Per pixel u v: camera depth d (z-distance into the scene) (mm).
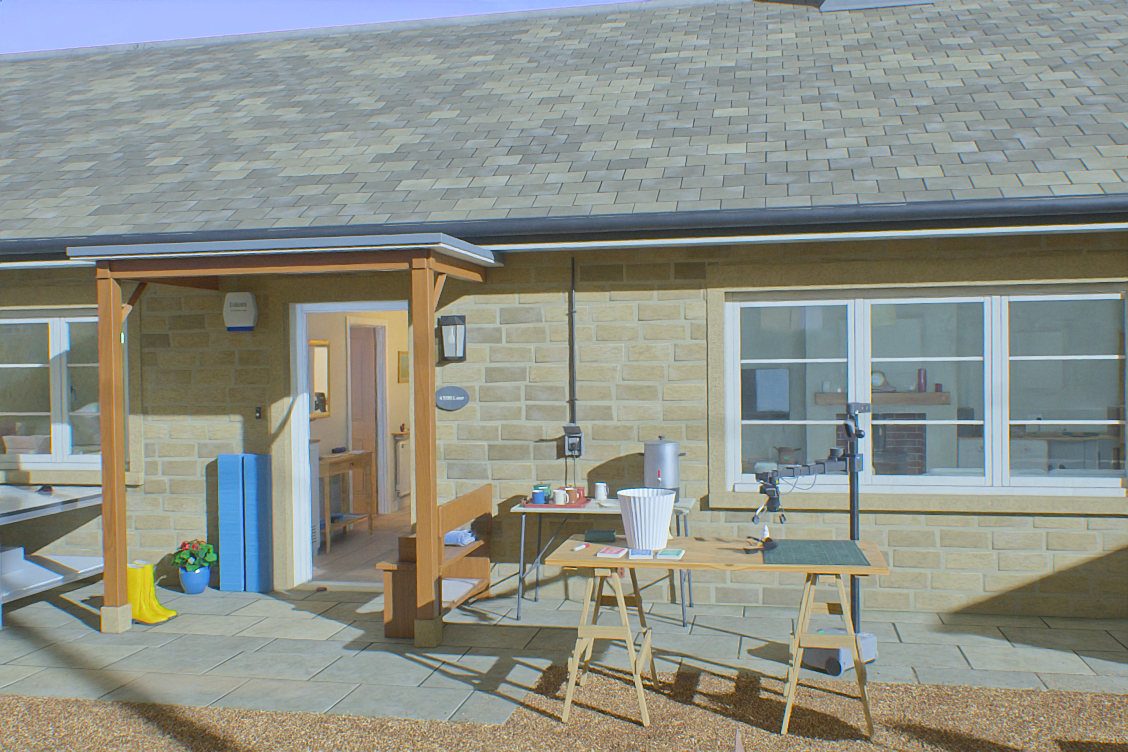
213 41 12840
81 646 6053
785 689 5005
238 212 7321
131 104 10555
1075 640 5912
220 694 5147
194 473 7617
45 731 4667
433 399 5967
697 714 4778
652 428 6929
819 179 6623
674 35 10513
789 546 4856
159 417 7663
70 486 7825
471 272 6773
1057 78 7882
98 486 7777
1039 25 9269
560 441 7059
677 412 6894
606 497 6882
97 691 5222
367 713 4841
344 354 10004
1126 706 4825
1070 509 6371
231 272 6152
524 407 7105
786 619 6459
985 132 7031
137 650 5953
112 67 12313
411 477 7271
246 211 7320
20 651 5967
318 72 10864
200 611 6870
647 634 5050
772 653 5732
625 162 7324
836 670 5296
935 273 6541
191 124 9592
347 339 10039
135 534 7725
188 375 7611
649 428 6933
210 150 8767
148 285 7660
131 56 12777
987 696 4982
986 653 5676
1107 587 6382
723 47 9859
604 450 6997
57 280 7816
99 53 13159
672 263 6882
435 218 6784
